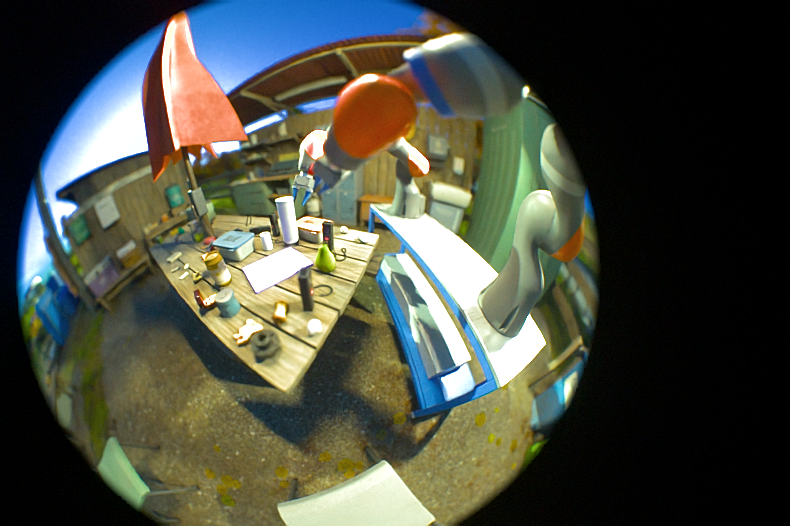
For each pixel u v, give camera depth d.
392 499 0.140
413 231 0.809
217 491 0.293
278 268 0.595
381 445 0.537
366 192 2.503
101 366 0.761
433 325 0.759
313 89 1.565
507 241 0.821
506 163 0.589
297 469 0.483
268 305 0.474
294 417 0.741
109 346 1.018
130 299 1.738
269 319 0.434
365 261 0.594
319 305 0.455
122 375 0.790
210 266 0.494
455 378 0.565
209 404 0.781
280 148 2.750
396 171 0.884
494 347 0.256
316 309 0.445
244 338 0.368
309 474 0.456
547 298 0.673
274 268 0.598
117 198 1.409
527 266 0.190
